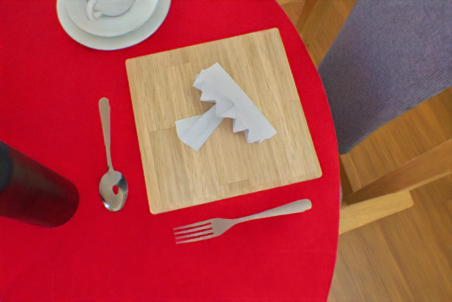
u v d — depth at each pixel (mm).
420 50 571
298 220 568
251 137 574
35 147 616
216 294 544
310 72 633
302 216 569
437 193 1320
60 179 529
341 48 758
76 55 660
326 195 576
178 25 668
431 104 1410
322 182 581
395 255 1269
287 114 602
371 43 667
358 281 1252
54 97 639
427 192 1322
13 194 418
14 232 580
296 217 569
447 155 571
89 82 644
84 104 633
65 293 552
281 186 583
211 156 588
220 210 576
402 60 607
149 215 579
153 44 660
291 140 590
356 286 1248
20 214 464
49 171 503
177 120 606
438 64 552
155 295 547
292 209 570
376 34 650
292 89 613
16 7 692
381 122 716
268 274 548
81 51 661
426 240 1279
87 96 637
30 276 561
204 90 556
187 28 666
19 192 426
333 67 798
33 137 621
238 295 542
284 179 574
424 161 616
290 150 585
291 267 550
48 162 608
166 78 627
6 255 571
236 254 558
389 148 1370
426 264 1258
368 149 1372
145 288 550
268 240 561
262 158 584
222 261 556
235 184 574
